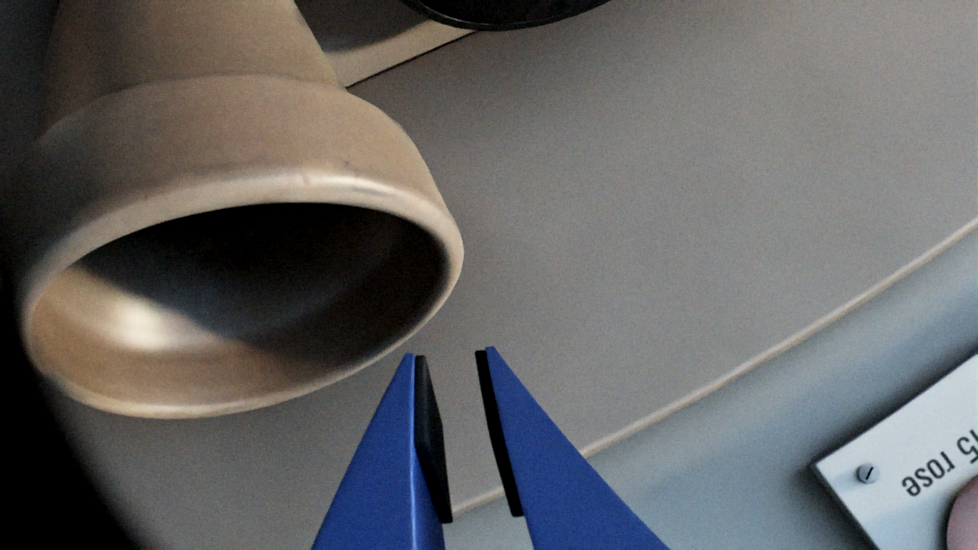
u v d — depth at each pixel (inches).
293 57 5.02
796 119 10.21
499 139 9.26
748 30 10.87
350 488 2.59
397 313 6.44
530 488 2.86
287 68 4.81
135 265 5.12
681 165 9.55
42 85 3.78
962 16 11.69
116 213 2.91
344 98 4.76
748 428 8.60
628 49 10.35
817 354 9.30
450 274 5.97
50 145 2.93
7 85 4.89
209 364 5.45
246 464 6.04
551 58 10.06
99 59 3.72
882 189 9.85
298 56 5.11
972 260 10.40
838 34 11.10
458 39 9.96
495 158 9.11
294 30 5.42
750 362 8.31
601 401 7.71
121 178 3.03
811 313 8.76
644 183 9.33
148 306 5.07
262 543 5.51
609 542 2.48
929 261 10.29
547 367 7.80
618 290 8.50
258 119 3.91
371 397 7.06
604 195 9.14
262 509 5.78
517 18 8.97
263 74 4.19
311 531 5.85
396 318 6.44
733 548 7.65
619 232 8.91
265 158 3.75
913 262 9.35
